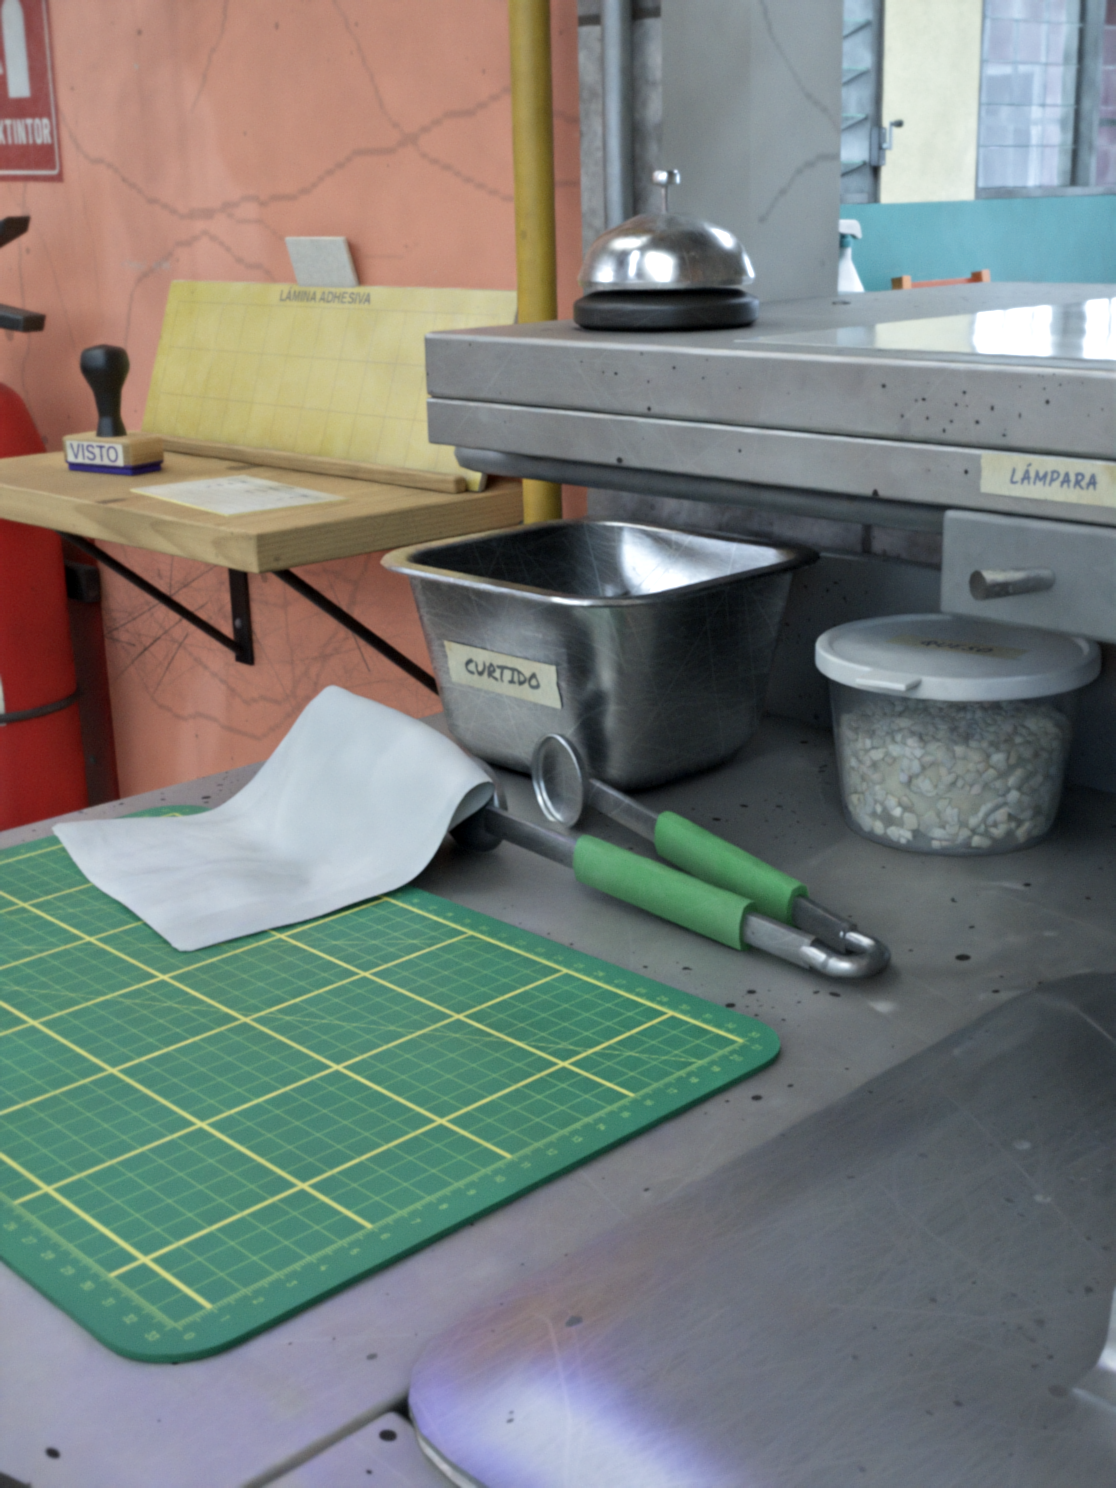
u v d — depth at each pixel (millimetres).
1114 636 619
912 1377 400
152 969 644
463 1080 557
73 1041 590
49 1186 503
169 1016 606
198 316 1247
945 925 671
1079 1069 536
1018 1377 399
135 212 1300
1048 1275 436
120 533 1022
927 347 690
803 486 704
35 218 1401
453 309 1064
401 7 1055
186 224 1258
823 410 689
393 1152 516
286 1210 488
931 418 655
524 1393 400
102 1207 492
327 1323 443
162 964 648
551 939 667
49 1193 499
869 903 693
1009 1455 374
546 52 942
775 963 642
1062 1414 387
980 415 640
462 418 838
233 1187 500
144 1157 517
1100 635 622
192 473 1135
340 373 1131
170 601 1263
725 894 653
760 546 868
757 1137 524
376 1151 517
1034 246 4930
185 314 1258
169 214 1270
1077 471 617
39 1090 558
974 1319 420
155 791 846
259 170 1185
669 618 781
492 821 737
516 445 815
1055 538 627
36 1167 513
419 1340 435
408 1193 495
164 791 846
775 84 988
